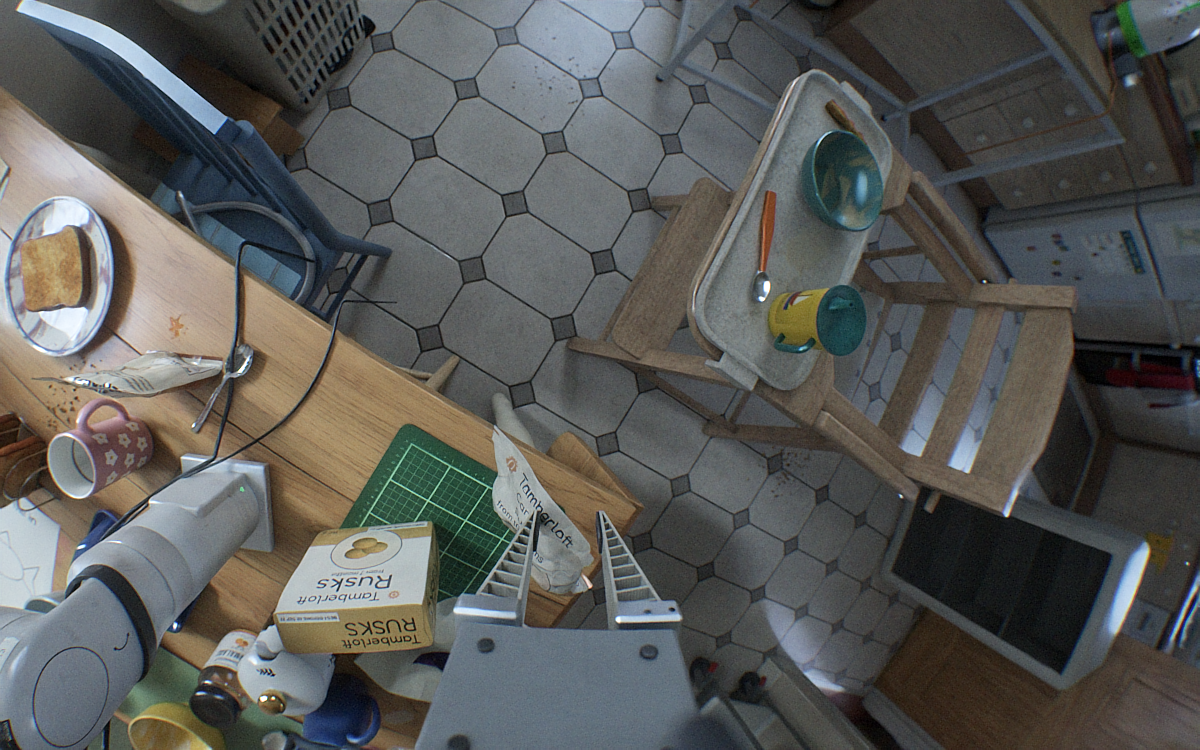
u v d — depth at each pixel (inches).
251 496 16.46
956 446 18.39
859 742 34.31
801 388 18.85
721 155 50.02
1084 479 63.51
